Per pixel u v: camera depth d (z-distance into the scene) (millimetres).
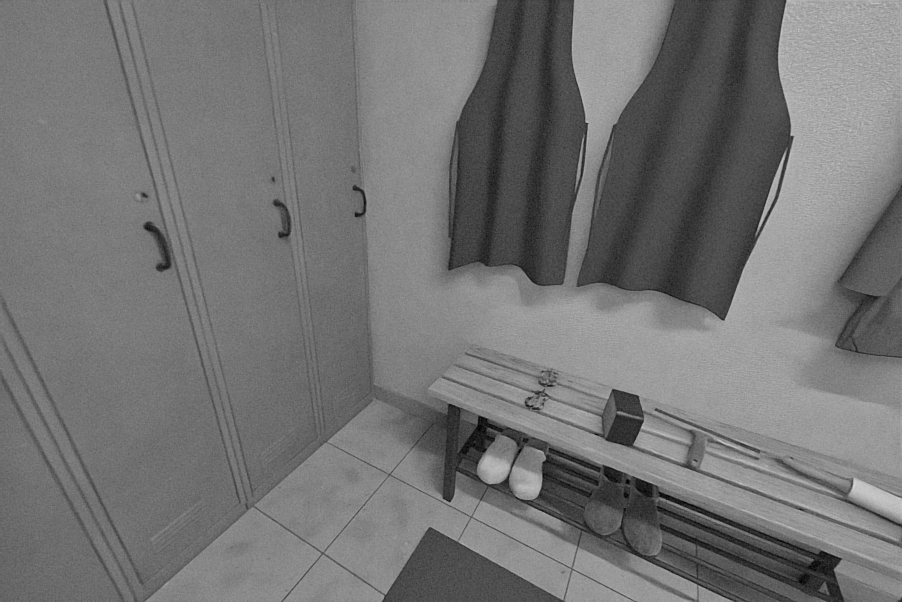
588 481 1277
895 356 800
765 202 853
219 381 1058
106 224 757
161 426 948
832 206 843
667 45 833
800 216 874
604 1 902
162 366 916
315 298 1299
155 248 842
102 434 840
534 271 1142
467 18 1053
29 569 782
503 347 1381
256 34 919
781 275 929
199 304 958
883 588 1071
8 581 757
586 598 1092
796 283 921
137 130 764
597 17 919
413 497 1354
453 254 1241
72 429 789
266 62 957
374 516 1284
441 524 1270
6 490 721
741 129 808
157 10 745
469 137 1087
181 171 850
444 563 1153
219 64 865
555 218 1059
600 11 912
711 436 1033
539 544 1225
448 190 1263
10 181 632
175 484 1018
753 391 1049
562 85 939
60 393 758
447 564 1151
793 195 867
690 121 851
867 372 917
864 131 781
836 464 982
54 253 701
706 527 1142
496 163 1091
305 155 1125
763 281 950
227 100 898
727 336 1031
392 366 1690
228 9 853
